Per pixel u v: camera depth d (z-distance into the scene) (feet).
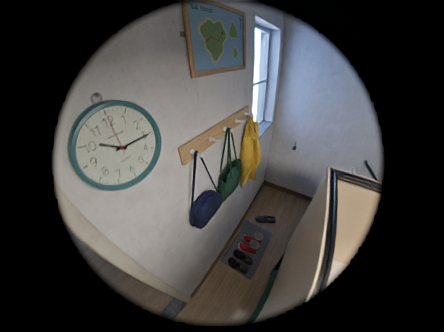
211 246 4.146
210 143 2.419
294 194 7.224
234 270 4.801
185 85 1.705
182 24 1.368
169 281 2.743
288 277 1.666
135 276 1.836
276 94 5.073
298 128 5.487
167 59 1.397
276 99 5.254
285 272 1.996
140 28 1.054
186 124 1.921
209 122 2.322
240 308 3.822
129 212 1.571
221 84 2.278
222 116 2.584
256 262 4.931
